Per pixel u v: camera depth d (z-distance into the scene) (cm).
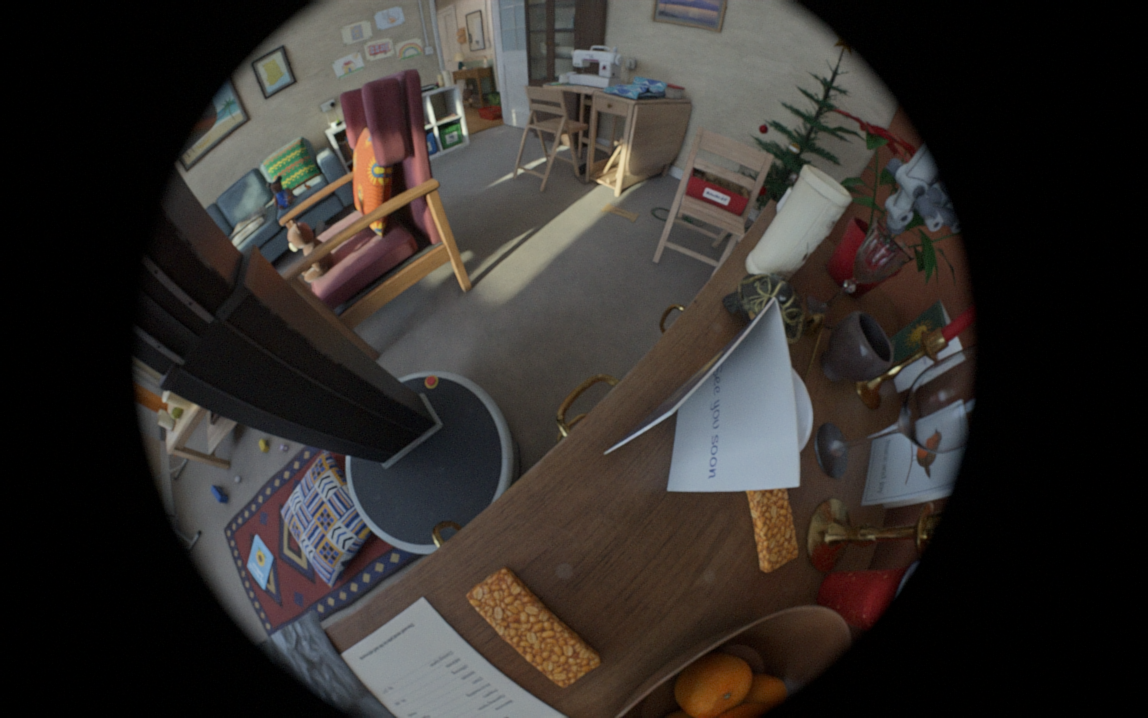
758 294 24.8
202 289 13.7
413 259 103.0
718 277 33.1
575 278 139.8
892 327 29.7
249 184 119.6
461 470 69.0
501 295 134.1
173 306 10.9
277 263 164.2
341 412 42.4
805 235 23.3
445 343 120.1
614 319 126.4
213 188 97.9
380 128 57.6
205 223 13.1
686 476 17.8
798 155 96.0
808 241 23.6
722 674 8.0
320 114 141.5
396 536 58.0
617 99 123.4
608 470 21.4
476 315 127.9
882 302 33.1
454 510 63.2
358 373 41.3
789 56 70.9
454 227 166.0
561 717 9.3
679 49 119.4
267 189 136.9
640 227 164.7
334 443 45.8
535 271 142.5
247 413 25.4
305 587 58.4
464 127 236.0
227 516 64.4
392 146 64.8
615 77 133.8
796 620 8.9
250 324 20.7
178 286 10.7
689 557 17.2
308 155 142.6
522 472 92.5
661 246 138.6
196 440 81.0
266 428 29.7
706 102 141.2
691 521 18.8
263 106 92.3
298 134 138.6
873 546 13.2
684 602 15.1
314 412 37.0
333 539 64.5
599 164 188.5
